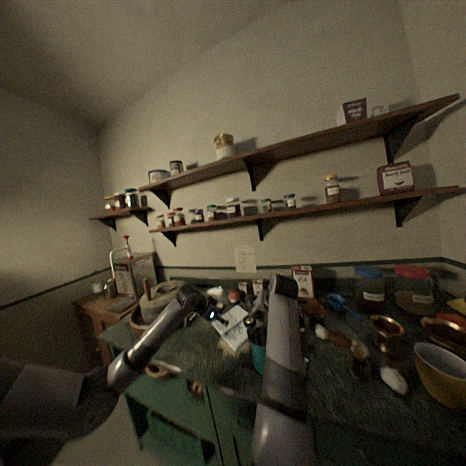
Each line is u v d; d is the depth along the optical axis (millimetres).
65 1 581
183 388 654
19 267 858
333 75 676
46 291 957
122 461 646
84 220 1260
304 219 786
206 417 534
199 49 902
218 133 934
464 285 504
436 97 506
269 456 133
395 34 572
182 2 666
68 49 756
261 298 393
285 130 785
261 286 784
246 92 845
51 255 1015
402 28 561
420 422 246
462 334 320
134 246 1332
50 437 751
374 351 398
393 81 592
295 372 192
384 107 523
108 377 286
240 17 763
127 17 682
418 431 236
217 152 777
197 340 562
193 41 850
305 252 796
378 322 435
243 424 399
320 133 553
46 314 934
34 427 192
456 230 513
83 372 1052
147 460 644
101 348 961
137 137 1217
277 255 854
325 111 705
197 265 1073
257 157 711
